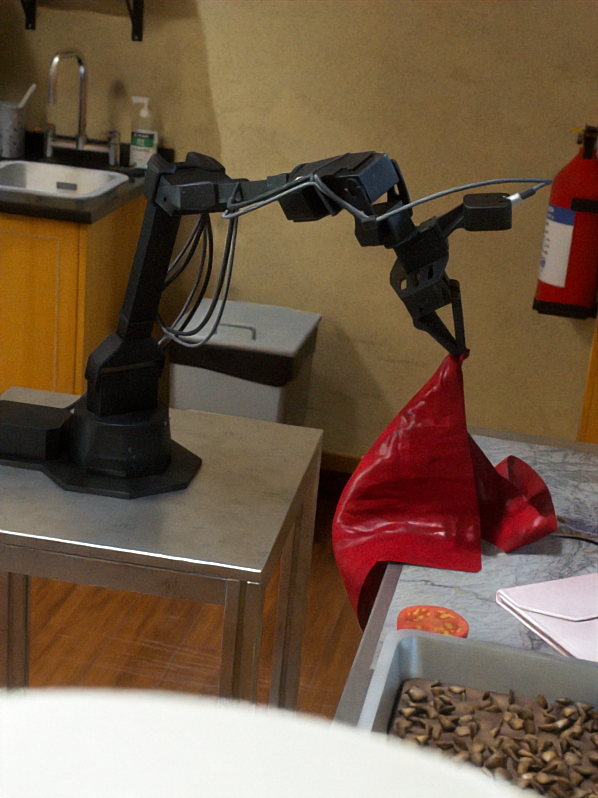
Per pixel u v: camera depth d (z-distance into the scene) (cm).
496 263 373.9
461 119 364.0
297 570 210.4
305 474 191.7
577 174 337.3
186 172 163.8
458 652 118.7
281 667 216.2
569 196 337.8
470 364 384.1
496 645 118.8
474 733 111.7
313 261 384.3
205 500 179.3
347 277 383.7
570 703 116.5
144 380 183.4
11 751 29.0
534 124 360.6
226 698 168.2
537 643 132.9
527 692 118.1
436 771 29.3
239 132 377.4
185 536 168.9
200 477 186.1
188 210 161.9
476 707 115.5
